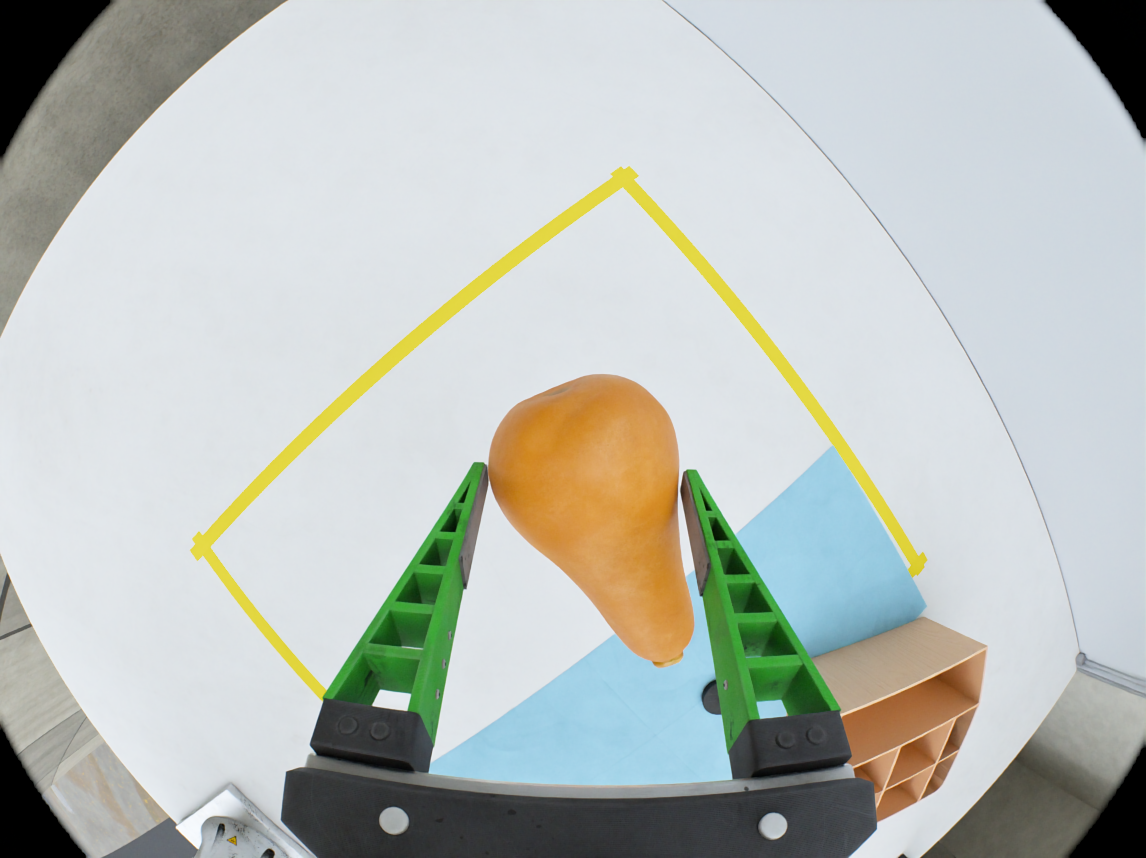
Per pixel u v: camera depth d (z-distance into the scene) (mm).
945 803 558
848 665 485
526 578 499
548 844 76
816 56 413
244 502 474
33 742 2071
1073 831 547
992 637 553
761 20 425
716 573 143
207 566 470
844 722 485
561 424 164
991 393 539
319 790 81
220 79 457
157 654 463
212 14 526
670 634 190
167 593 465
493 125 490
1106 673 494
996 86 263
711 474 513
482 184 490
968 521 544
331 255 479
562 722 504
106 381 454
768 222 516
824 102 458
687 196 508
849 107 435
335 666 484
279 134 469
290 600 479
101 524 455
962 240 434
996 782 1091
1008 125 284
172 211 459
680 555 192
